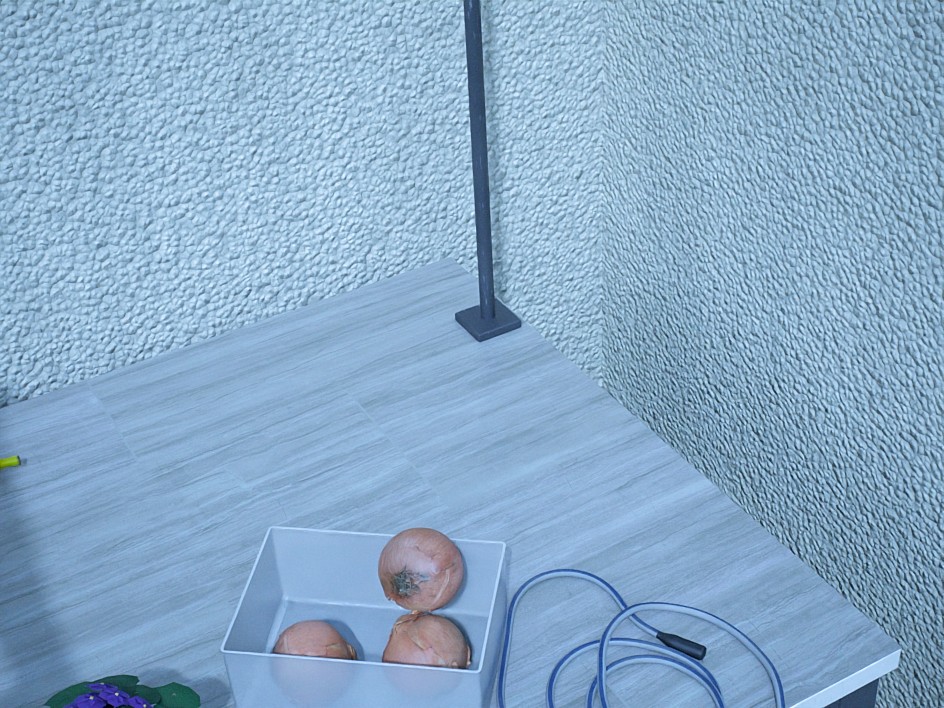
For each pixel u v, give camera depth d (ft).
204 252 5.821
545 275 6.800
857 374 5.447
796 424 5.917
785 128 5.352
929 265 4.899
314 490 4.946
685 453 6.819
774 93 5.343
